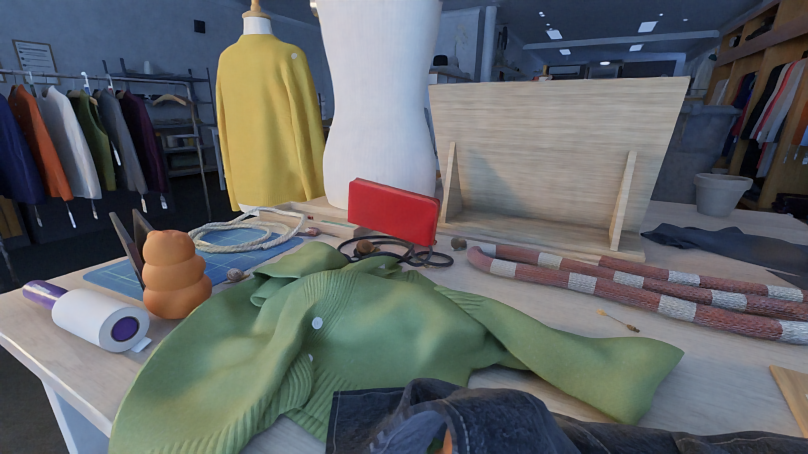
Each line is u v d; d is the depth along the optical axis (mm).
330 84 9006
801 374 360
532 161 752
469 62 7238
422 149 878
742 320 423
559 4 6638
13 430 1333
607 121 633
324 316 382
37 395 1495
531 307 489
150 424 290
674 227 780
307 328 380
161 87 5827
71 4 4711
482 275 582
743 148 3301
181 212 4124
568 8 6893
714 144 1652
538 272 545
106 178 2261
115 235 3367
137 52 5453
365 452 196
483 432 160
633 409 297
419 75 843
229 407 305
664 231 780
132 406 303
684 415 317
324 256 518
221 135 1387
